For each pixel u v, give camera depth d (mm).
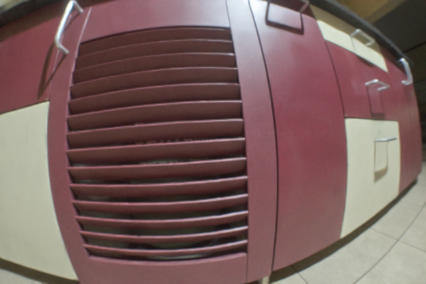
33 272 178
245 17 240
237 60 232
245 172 234
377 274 157
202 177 348
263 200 228
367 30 304
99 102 203
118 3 204
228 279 214
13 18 147
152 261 207
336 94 266
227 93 235
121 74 217
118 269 187
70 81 189
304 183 241
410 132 365
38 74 174
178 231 303
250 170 227
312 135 248
